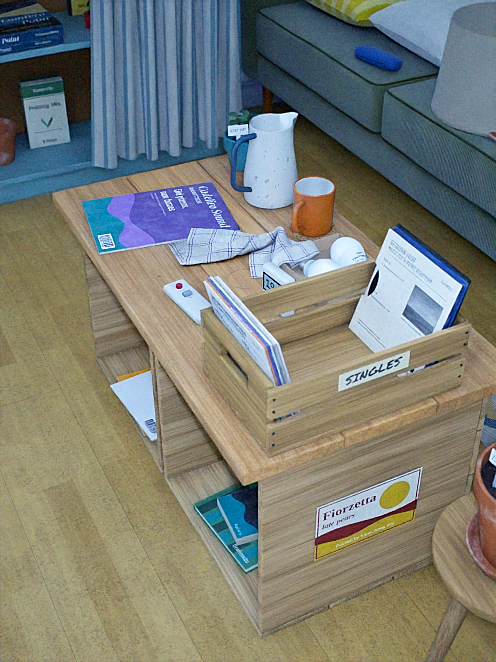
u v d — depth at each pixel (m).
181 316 1.605
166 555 1.751
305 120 3.312
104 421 2.051
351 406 1.350
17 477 1.916
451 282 1.364
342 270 1.497
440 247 2.622
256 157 1.852
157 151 2.898
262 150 1.837
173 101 2.810
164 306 1.629
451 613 1.413
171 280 1.695
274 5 3.046
